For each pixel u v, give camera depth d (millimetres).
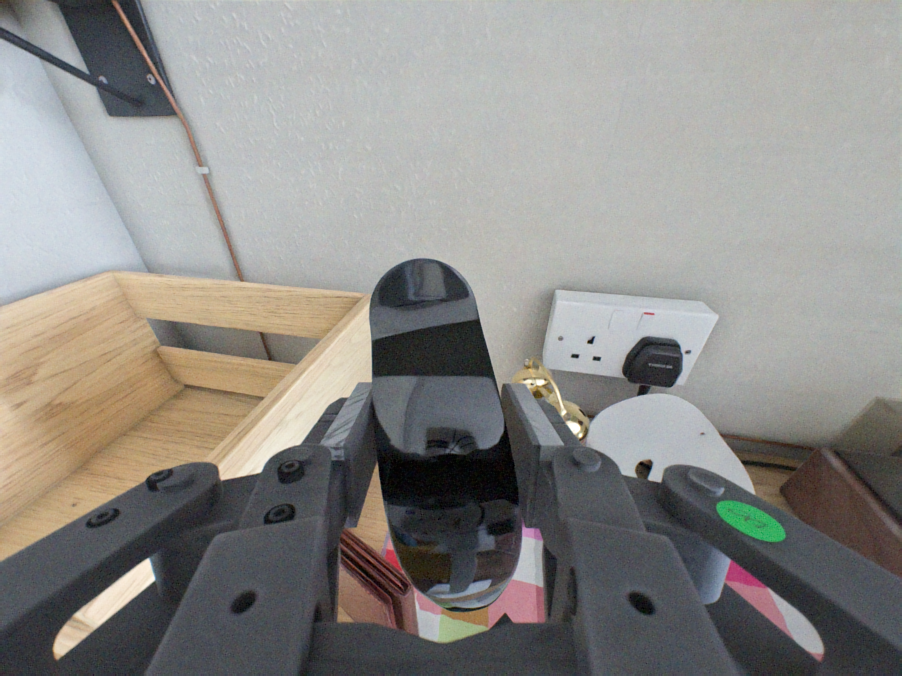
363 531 329
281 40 288
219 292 366
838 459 297
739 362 355
